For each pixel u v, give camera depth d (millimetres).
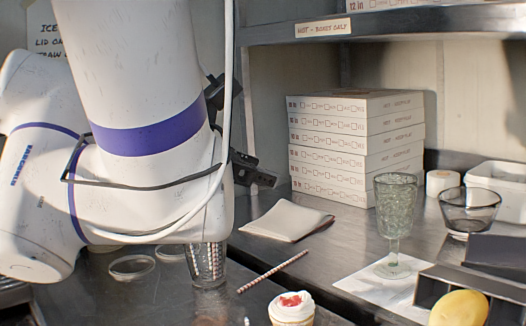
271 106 1335
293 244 936
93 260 905
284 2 1305
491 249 672
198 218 387
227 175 422
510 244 666
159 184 363
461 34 745
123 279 818
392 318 637
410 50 1276
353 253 871
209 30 1172
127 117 320
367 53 1408
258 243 954
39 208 387
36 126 428
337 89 1355
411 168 1217
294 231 988
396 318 636
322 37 918
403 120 1159
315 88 1430
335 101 1115
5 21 859
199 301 731
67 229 397
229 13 292
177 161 357
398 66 1324
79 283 803
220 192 387
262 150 1340
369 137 1070
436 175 1155
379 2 874
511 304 569
